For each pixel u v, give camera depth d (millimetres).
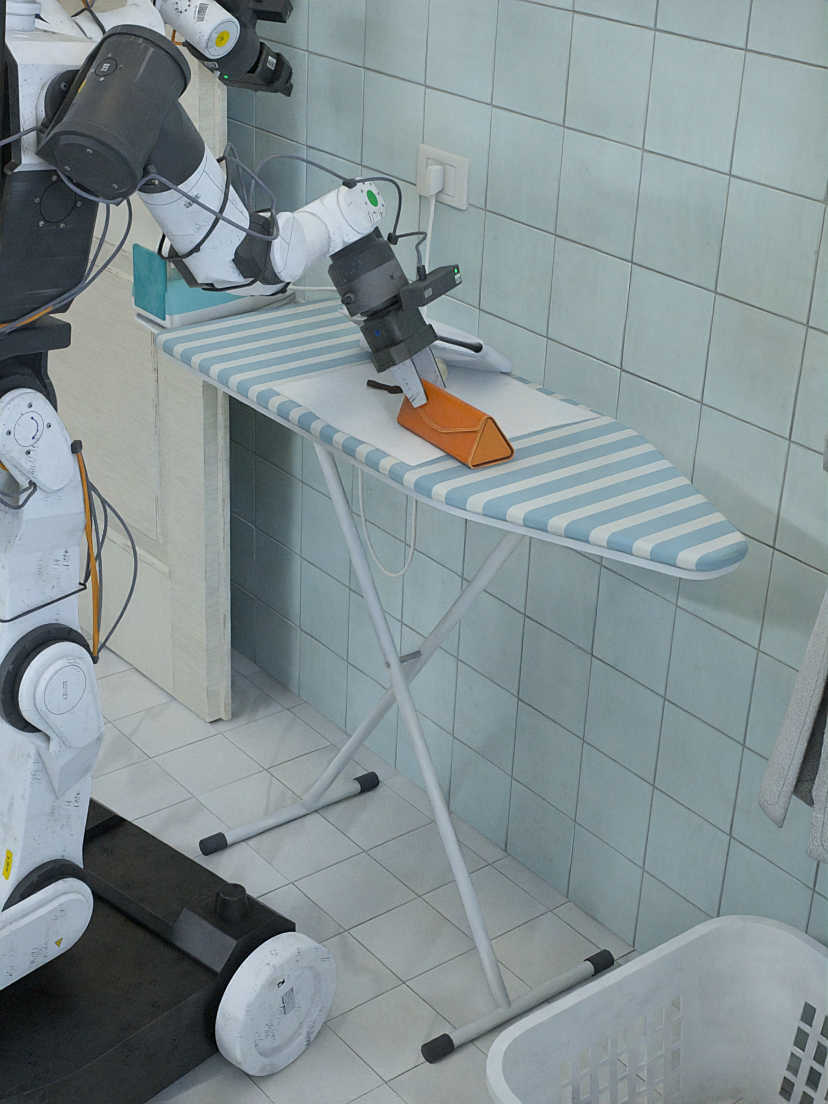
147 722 3218
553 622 2640
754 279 2151
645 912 2640
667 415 2333
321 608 3171
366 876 2824
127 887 2466
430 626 2906
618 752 2595
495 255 2533
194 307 2610
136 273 2625
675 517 2043
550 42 2332
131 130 1676
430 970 2621
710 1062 2376
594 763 2647
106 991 2299
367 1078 2410
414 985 2588
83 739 2162
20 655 2078
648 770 2550
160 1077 2303
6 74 1729
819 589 2194
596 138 2308
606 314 2378
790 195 2074
